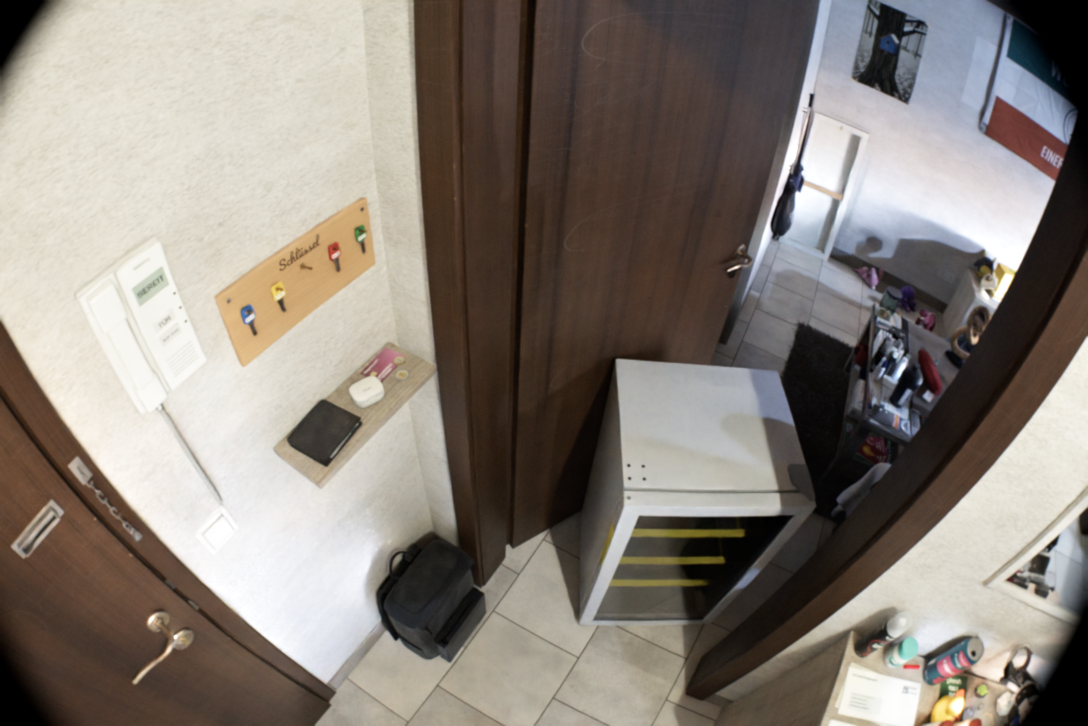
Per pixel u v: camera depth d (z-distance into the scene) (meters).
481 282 0.976
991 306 2.562
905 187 2.911
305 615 1.226
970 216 2.695
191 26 0.456
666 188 1.186
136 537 0.629
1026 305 0.462
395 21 0.664
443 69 0.665
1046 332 0.408
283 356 0.870
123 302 0.533
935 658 0.799
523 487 1.691
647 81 0.949
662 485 1.199
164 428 0.679
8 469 0.404
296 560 1.115
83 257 0.468
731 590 1.521
